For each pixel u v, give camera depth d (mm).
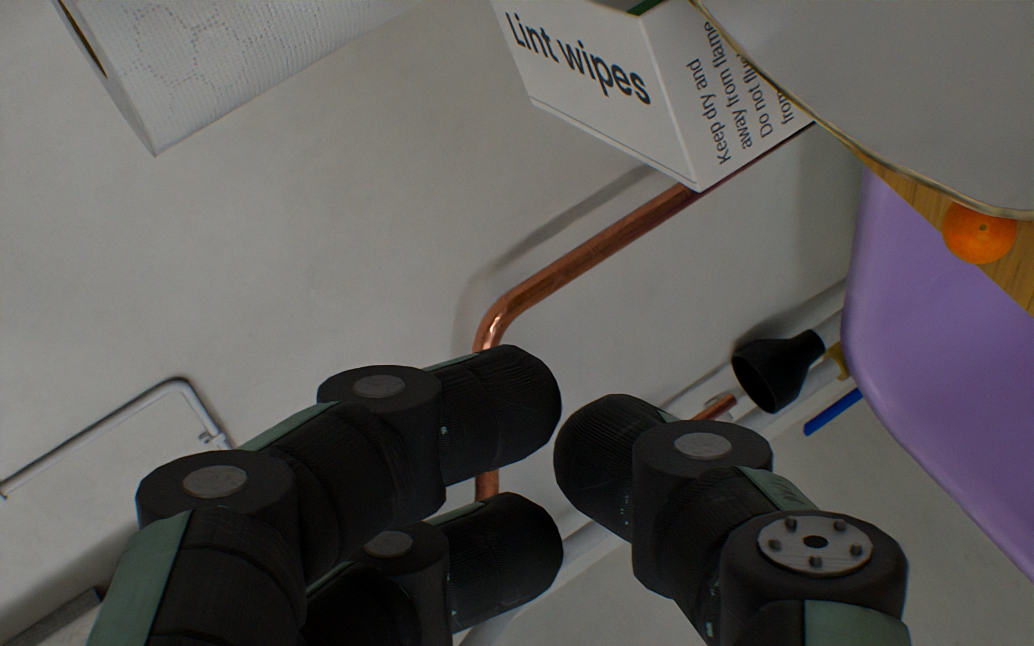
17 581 907
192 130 507
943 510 1473
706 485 227
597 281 1070
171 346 830
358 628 224
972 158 329
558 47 453
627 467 244
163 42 466
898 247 1027
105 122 679
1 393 772
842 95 360
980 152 329
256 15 477
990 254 460
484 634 1126
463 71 807
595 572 1490
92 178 700
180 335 828
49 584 931
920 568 1443
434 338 993
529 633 1464
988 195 319
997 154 328
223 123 726
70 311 758
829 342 1297
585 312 1094
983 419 1135
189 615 165
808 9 375
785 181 1132
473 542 248
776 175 1116
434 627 242
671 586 224
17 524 864
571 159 934
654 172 1006
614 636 1450
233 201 773
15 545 879
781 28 373
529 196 936
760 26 373
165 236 761
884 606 192
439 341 1000
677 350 1240
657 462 235
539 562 254
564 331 1096
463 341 1019
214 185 755
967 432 1134
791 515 206
